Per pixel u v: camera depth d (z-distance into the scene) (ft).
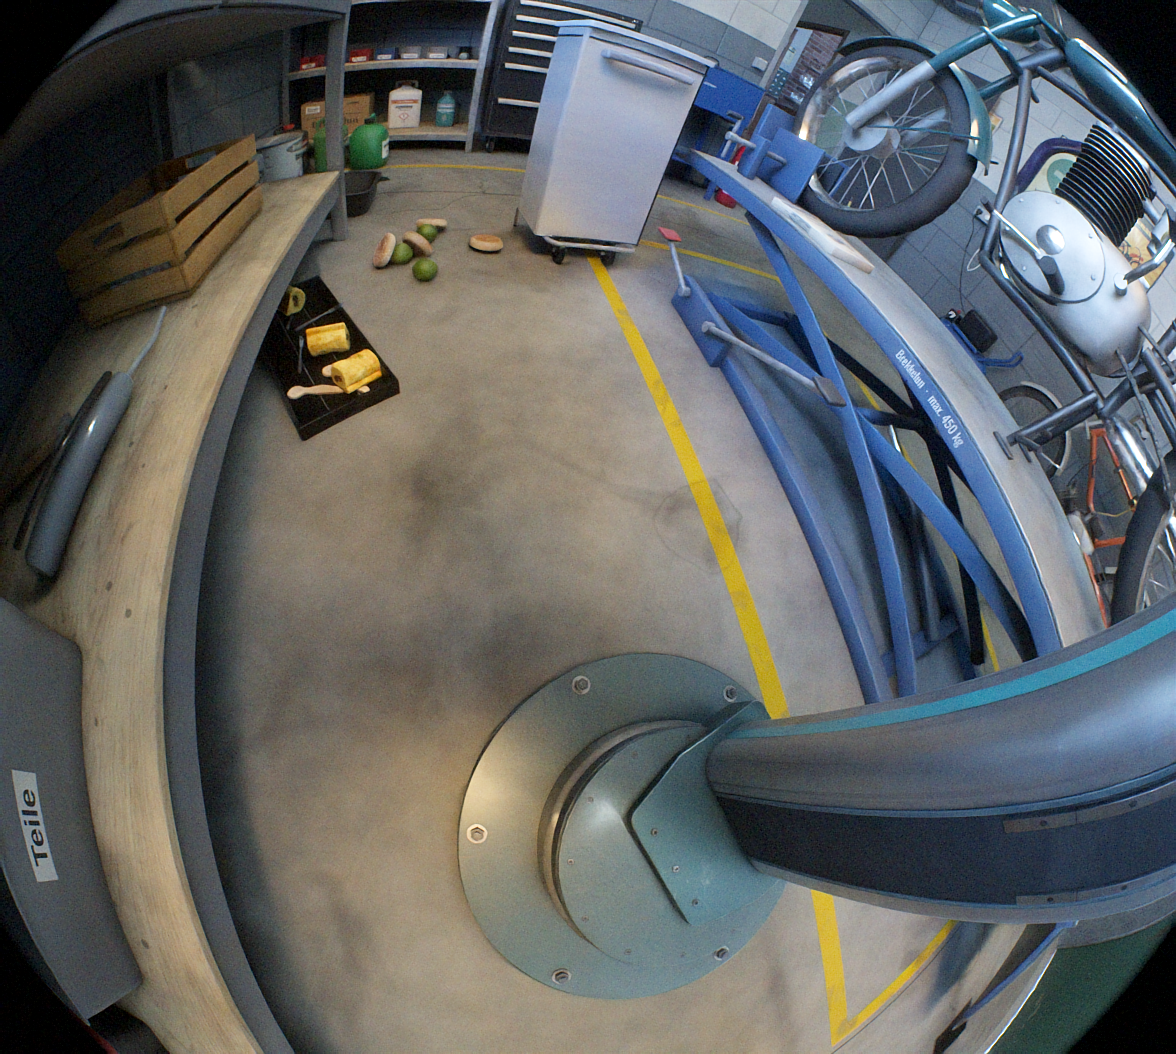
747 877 1.200
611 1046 1.009
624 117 2.406
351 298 2.774
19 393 0.749
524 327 3.057
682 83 2.143
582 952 1.193
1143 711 0.170
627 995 1.102
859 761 0.755
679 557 2.425
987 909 0.362
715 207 6.723
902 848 0.609
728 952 1.255
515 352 2.887
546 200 3.017
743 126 5.256
